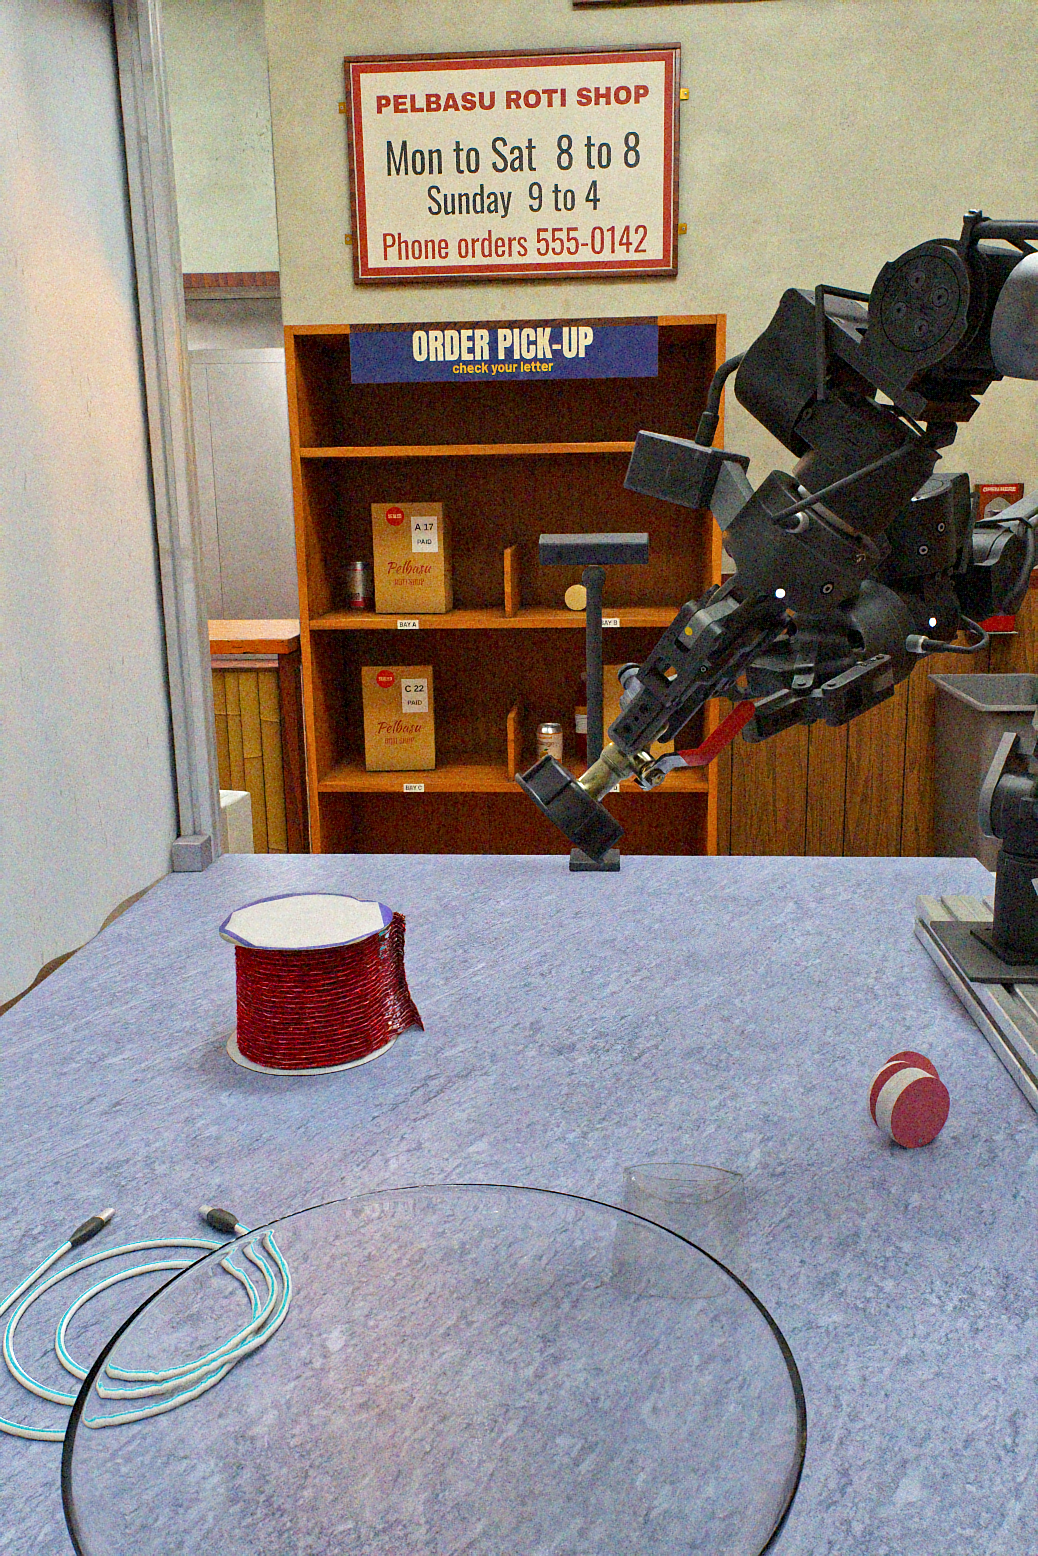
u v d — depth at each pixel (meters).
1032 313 0.578
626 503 3.326
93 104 1.338
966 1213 0.794
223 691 3.459
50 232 1.251
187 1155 0.877
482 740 3.489
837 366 0.671
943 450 3.254
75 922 1.280
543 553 1.454
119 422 1.397
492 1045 1.041
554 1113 0.926
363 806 3.553
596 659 1.478
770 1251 0.756
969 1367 0.657
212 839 1.569
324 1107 0.941
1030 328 0.580
